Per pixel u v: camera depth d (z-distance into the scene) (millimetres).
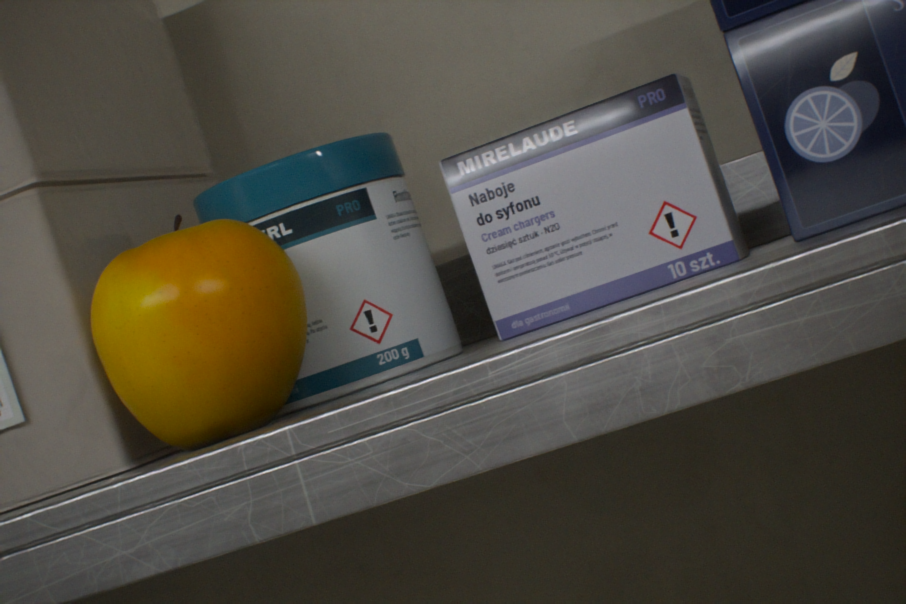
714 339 539
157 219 744
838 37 623
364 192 685
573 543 844
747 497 820
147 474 595
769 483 816
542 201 671
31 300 662
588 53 823
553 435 555
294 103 865
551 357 553
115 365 621
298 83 864
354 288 678
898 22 617
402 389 568
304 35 861
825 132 627
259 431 595
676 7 810
